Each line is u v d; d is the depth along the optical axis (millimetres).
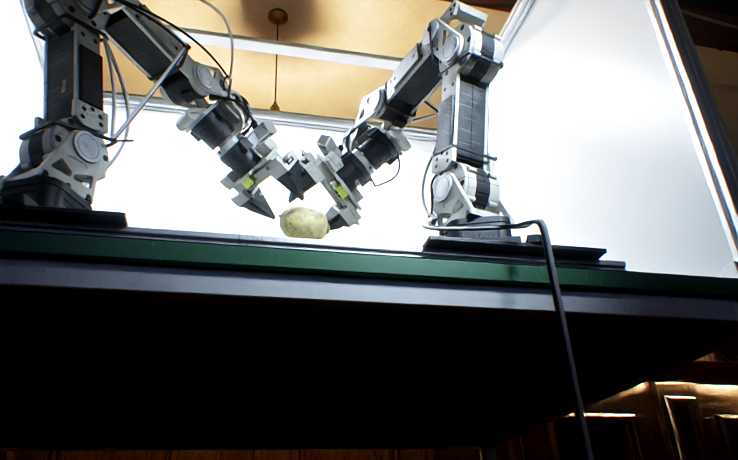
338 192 1152
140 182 1719
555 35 1417
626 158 1129
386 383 1082
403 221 1860
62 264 605
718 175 873
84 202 740
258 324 793
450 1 2524
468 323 822
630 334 892
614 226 1152
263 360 932
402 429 1467
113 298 623
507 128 1637
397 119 1140
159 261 620
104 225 636
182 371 966
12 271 591
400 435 1523
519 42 1600
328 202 1830
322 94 3267
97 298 622
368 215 1841
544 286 719
